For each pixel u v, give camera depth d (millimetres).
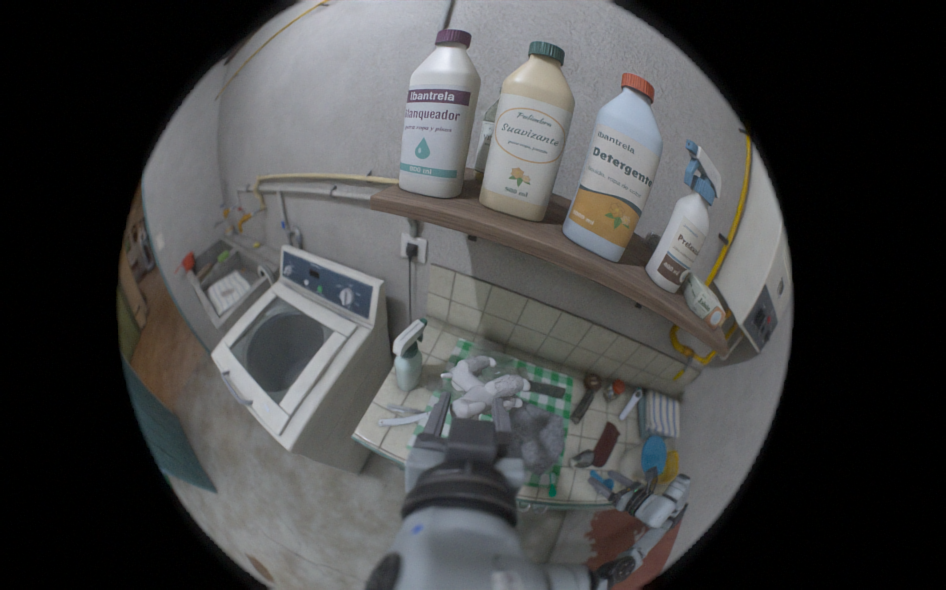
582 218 235
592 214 224
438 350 743
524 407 596
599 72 203
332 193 616
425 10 169
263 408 438
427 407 600
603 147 171
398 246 704
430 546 51
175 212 478
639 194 178
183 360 961
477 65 295
